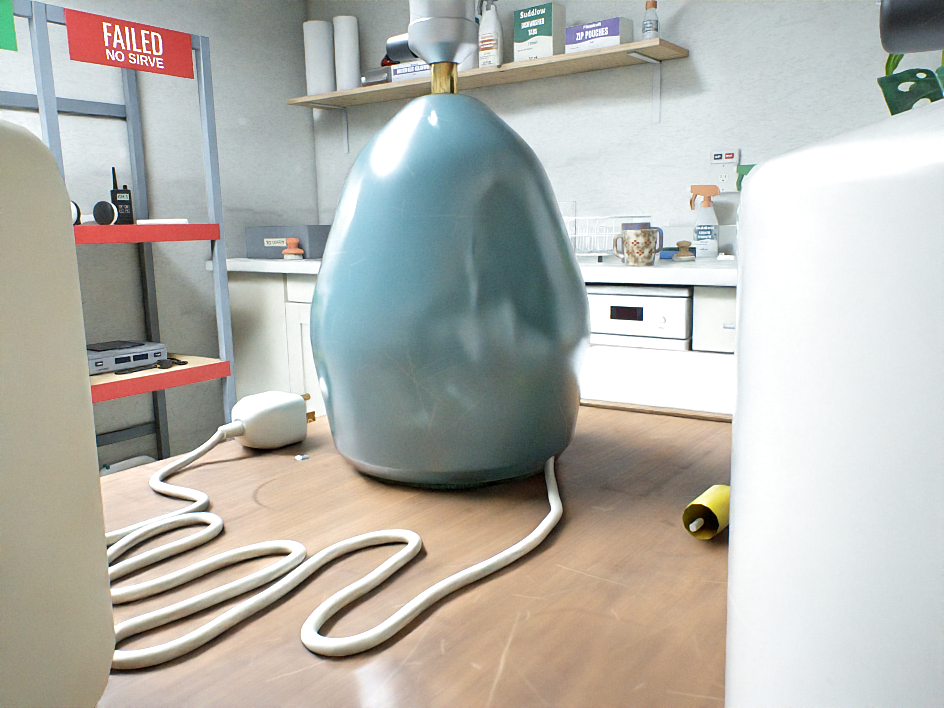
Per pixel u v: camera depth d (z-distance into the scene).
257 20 3.097
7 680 0.164
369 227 0.370
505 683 0.223
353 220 0.378
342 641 0.238
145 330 2.818
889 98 0.747
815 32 2.176
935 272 0.089
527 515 0.348
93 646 0.181
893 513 0.096
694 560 0.299
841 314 0.100
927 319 0.090
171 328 2.899
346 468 0.421
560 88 2.654
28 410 0.162
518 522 0.340
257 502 0.373
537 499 0.368
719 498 0.322
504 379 0.362
